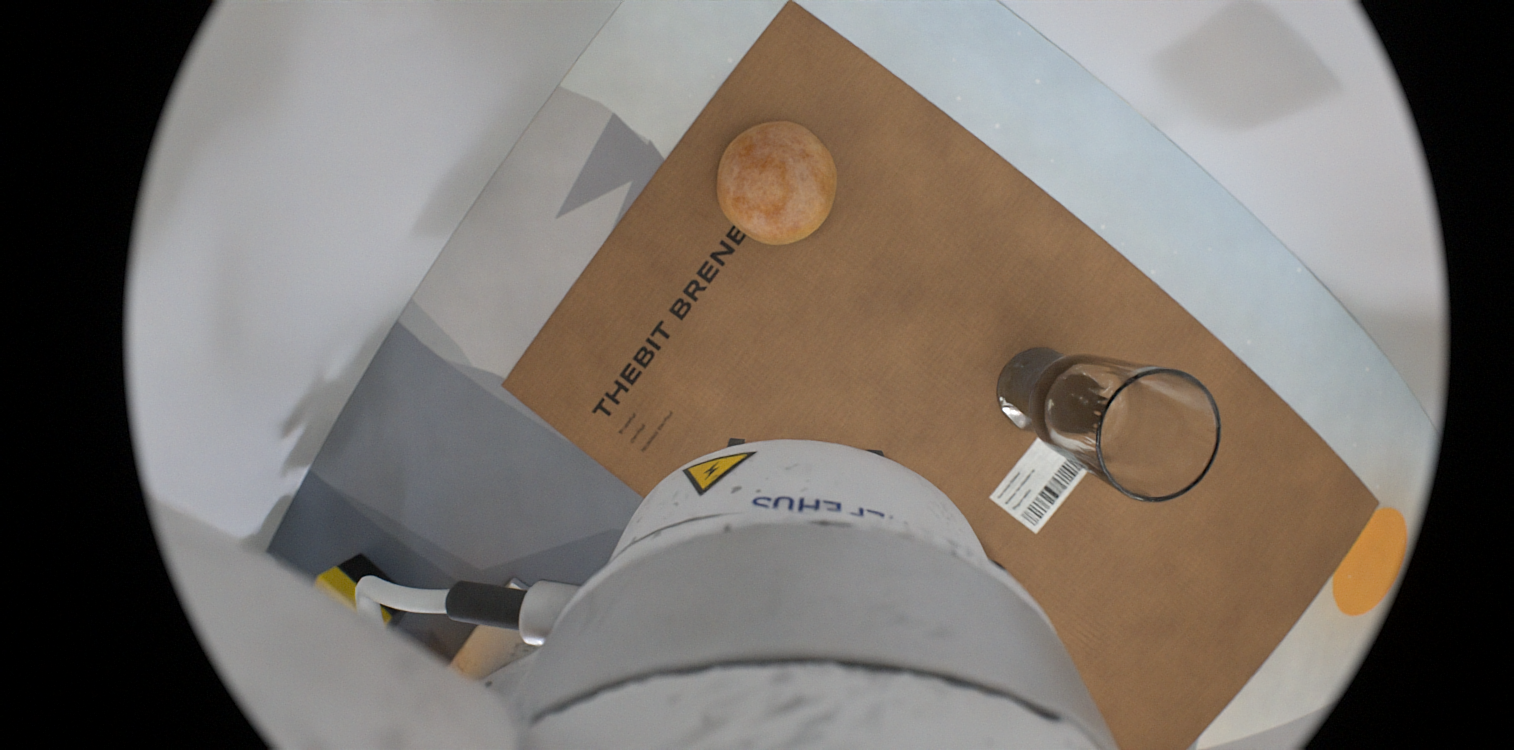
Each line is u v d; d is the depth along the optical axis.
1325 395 0.440
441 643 0.484
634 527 0.102
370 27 0.271
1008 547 0.454
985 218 0.441
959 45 0.439
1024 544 0.453
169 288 0.249
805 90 0.442
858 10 0.441
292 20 0.228
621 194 0.456
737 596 0.054
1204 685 0.453
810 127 0.443
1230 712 0.457
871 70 0.439
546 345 0.461
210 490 0.366
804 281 0.450
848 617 0.050
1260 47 0.297
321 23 0.244
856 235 0.446
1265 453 0.441
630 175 0.455
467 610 0.094
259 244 0.294
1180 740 0.457
